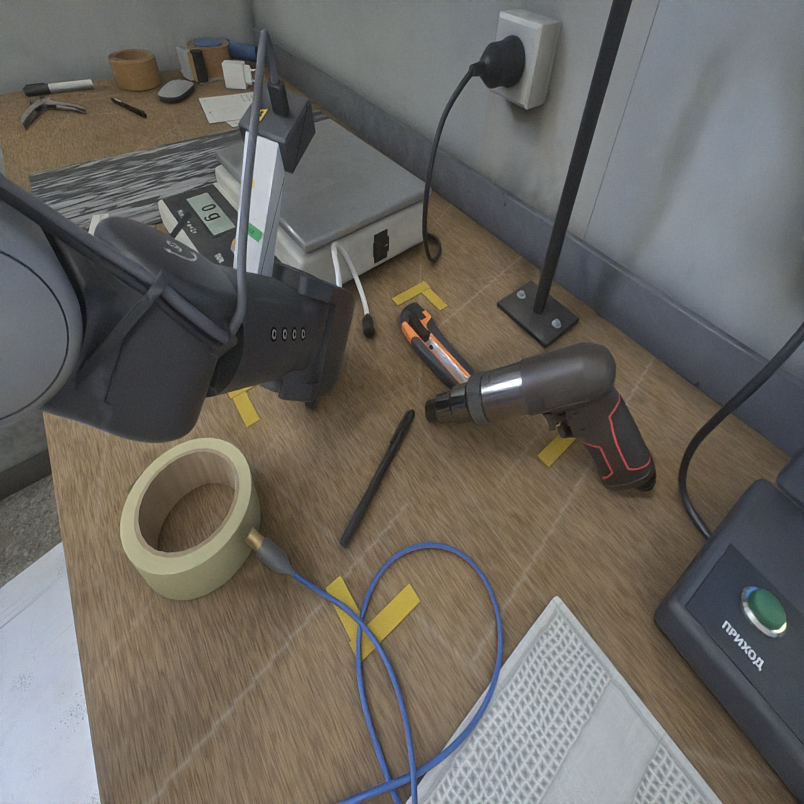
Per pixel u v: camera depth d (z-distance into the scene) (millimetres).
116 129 842
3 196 132
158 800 250
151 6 1036
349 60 877
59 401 169
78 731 375
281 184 304
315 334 334
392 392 457
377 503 375
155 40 1071
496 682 291
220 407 431
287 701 282
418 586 333
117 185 697
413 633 312
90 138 809
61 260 177
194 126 877
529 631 315
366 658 300
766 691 267
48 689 393
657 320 499
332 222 509
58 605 436
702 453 430
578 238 558
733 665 276
